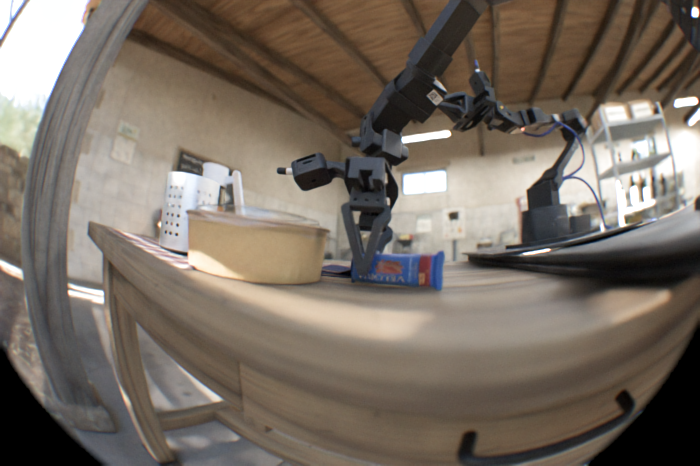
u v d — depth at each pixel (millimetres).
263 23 2734
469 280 269
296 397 140
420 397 72
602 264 112
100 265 1720
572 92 3885
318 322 123
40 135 339
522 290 160
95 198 1849
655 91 2842
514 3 2203
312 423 125
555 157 4288
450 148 5517
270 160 4528
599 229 3120
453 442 79
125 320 366
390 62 3735
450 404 65
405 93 348
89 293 1284
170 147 2857
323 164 358
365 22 2833
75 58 437
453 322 113
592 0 1661
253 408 148
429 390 72
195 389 747
